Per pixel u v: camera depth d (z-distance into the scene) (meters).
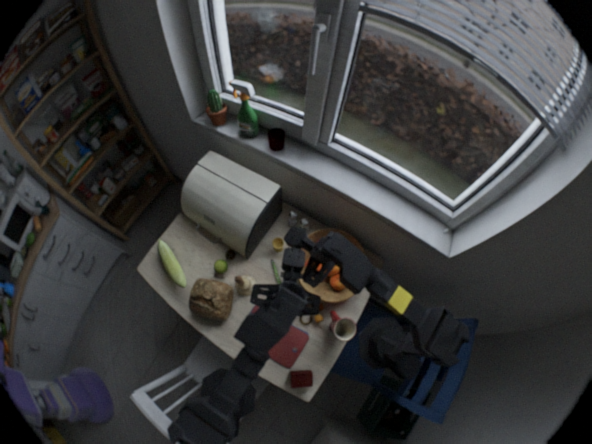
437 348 0.286
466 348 0.476
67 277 0.831
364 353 0.639
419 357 0.674
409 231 0.612
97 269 1.106
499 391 0.439
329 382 1.161
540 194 0.243
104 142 0.964
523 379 0.342
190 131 0.889
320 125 0.617
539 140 0.224
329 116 0.581
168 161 1.533
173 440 0.179
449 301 0.786
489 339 0.750
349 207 0.701
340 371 0.841
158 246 0.737
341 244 0.386
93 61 0.638
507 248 0.380
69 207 0.859
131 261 1.430
